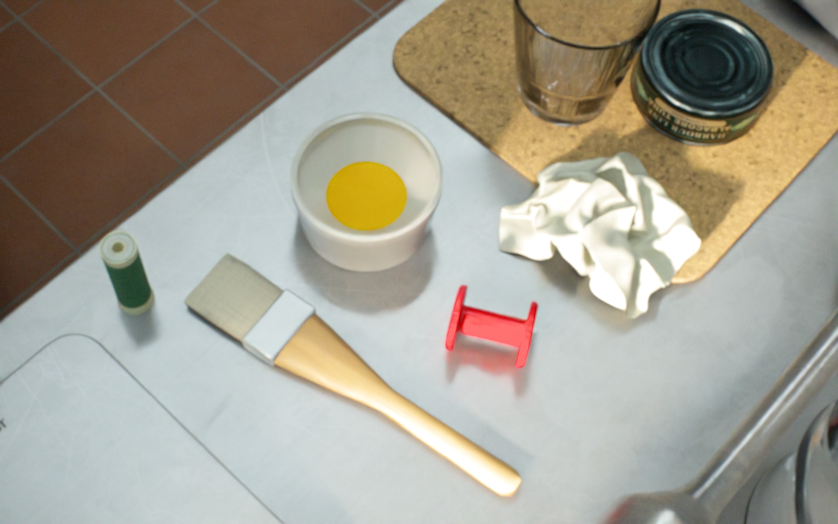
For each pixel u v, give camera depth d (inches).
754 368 27.29
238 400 26.45
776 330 27.77
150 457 25.01
